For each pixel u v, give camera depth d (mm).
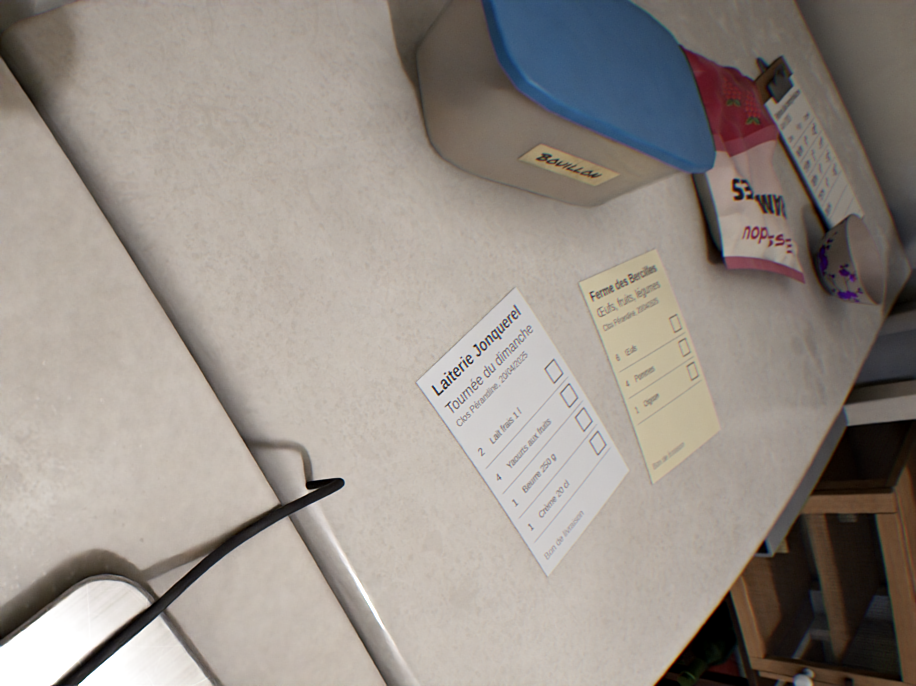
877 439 655
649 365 366
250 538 241
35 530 221
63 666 205
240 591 239
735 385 394
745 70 445
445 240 327
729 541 386
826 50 509
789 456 414
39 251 224
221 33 299
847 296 423
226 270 295
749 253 385
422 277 322
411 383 318
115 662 209
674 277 379
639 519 359
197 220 292
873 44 480
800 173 453
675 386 373
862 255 429
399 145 323
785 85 455
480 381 329
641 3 402
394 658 314
